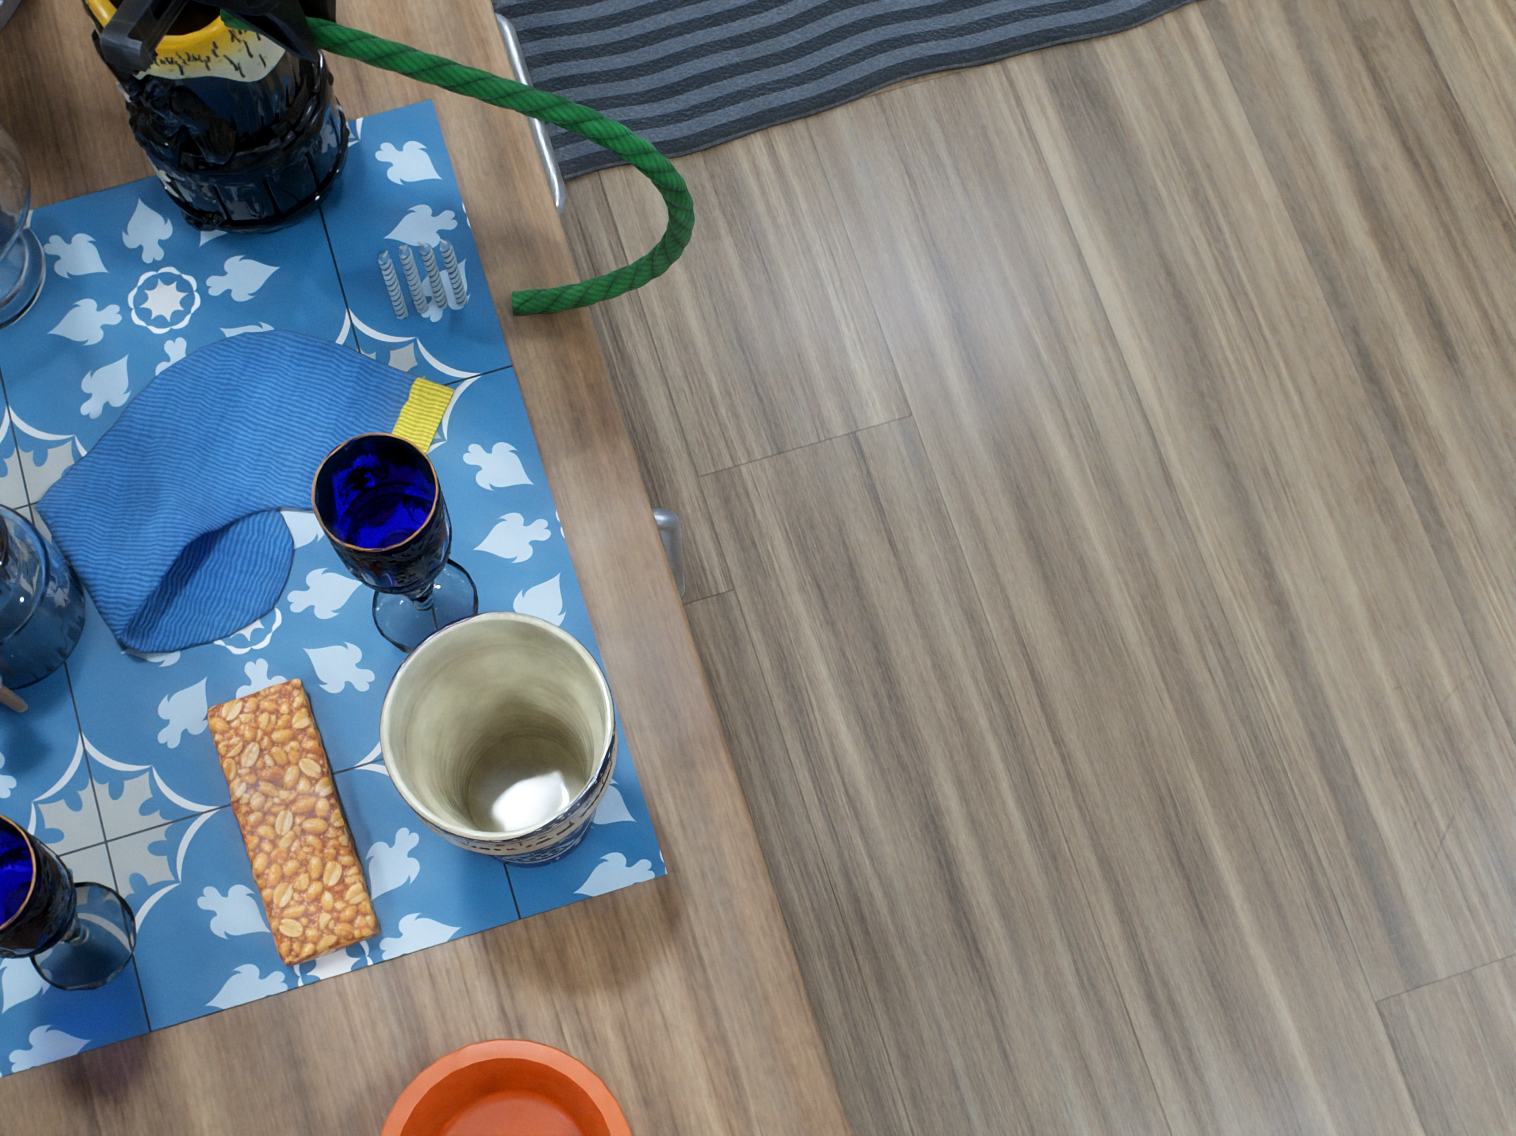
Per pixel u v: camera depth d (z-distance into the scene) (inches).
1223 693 75.09
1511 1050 71.60
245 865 36.95
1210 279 79.77
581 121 33.99
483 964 36.60
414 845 37.11
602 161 80.32
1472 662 75.58
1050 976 72.09
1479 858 73.51
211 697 37.82
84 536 38.03
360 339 39.88
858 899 72.75
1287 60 82.60
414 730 33.76
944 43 82.05
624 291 39.19
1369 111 82.01
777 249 79.81
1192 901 72.92
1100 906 72.82
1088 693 75.01
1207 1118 70.79
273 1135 35.69
